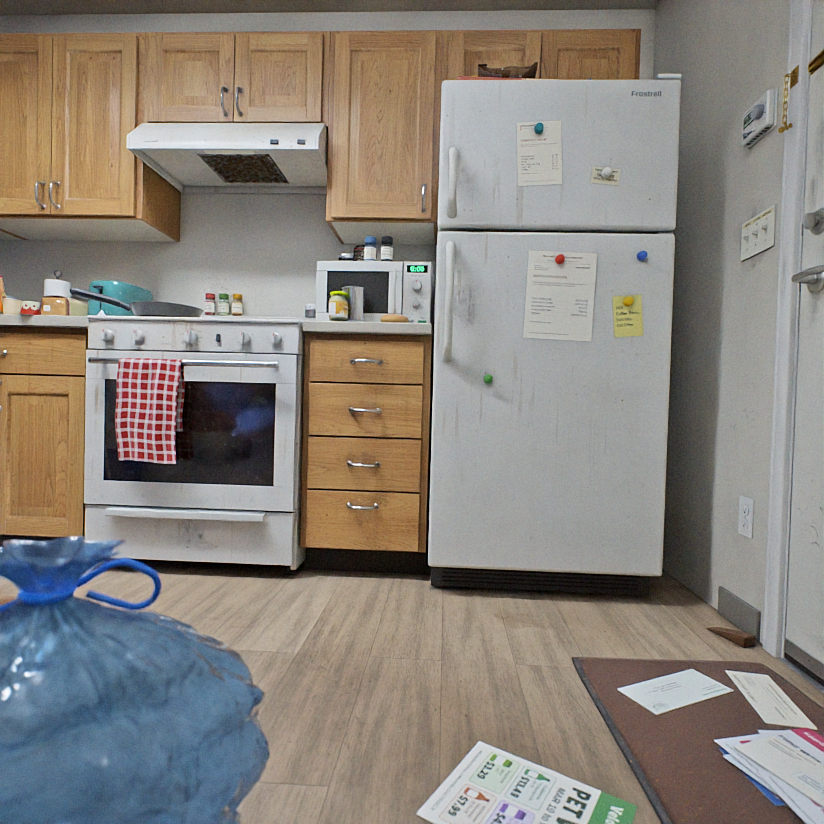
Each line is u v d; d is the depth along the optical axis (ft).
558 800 2.784
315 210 8.143
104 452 6.166
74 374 6.309
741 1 5.460
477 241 5.592
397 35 6.936
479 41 6.885
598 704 3.693
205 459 7.295
